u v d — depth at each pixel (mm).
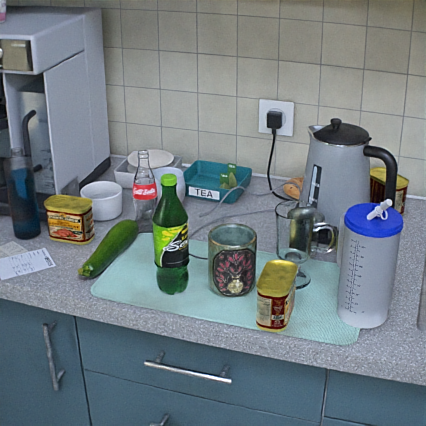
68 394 1447
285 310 1144
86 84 1568
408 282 1297
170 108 1725
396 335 1153
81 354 1374
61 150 1506
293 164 1686
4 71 1385
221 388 1291
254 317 1199
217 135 1717
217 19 1580
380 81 1522
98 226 1499
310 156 1407
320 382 1208
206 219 1526
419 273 1325
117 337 1318
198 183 1680
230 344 1184
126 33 1670
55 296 1270
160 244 1201
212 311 1216
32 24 1423
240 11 1554
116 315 1240
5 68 1376
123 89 1743
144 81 1714
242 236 1273
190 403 1336
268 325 1156
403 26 1449
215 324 1188
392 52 1483
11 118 1465
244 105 1657
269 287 1136
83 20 1505
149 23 1639
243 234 1270
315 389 1219
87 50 1545
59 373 1400
